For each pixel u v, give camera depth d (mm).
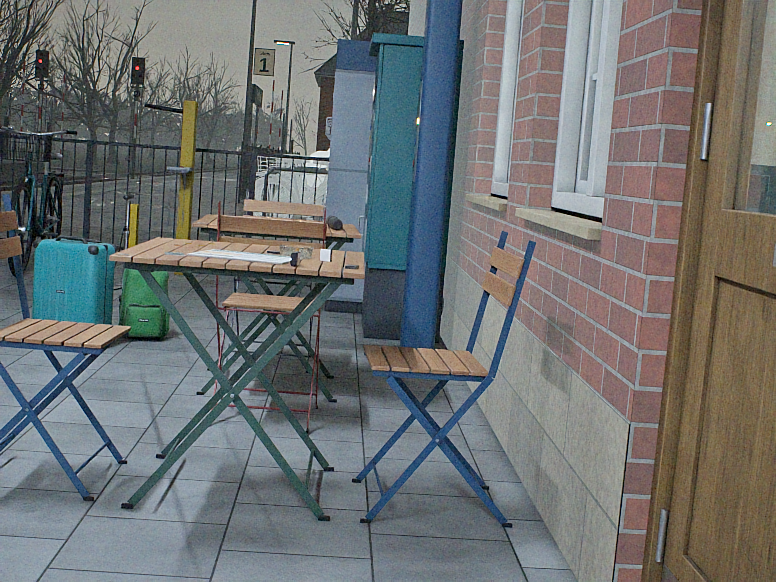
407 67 6289
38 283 5419
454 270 6254
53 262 5382
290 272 2971
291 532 3030
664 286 2412
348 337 6460
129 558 2740
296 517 3161
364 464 3774
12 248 3395
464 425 4465
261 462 3699
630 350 2492
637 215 2513
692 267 2364
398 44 6260
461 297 5822
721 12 2301
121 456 3545
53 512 3031
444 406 4792
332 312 7462
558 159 3959
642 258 2447
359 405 4683
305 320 3068
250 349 5814
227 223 4079
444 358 3339
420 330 6000
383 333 6489
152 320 5783
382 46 6268
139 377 4894
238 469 3595
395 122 6324
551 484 3225
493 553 2987
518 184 4232
